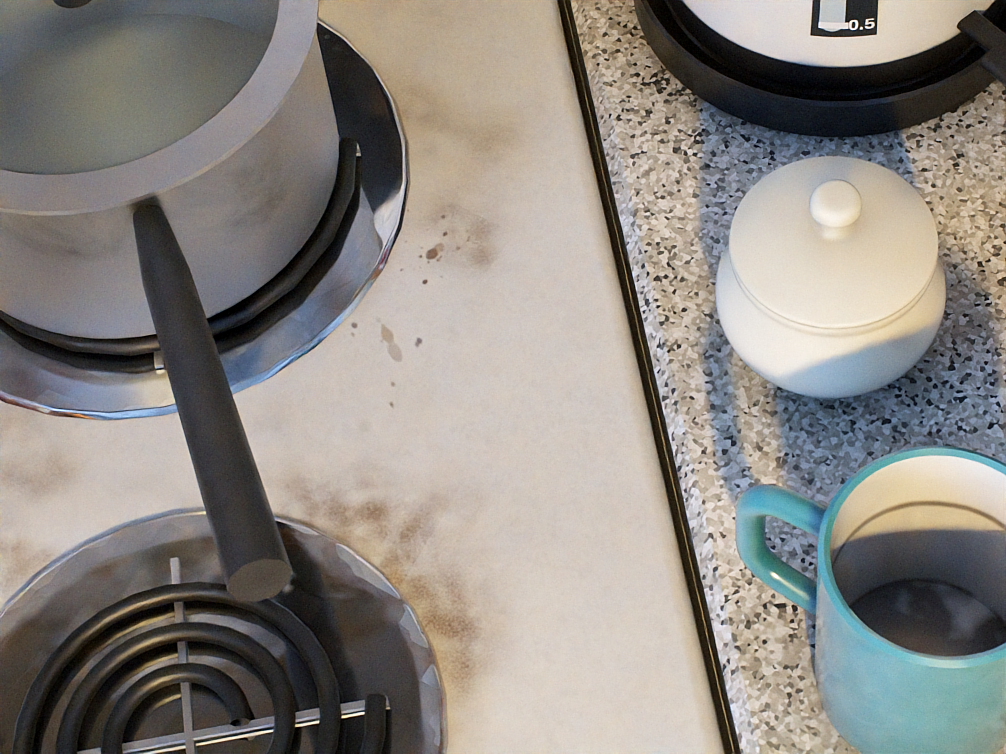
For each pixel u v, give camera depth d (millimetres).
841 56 927
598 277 932
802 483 866
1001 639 816
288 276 932
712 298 915
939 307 853
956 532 797
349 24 1018
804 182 852
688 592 857
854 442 874
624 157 958
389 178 966
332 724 822
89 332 913
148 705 843
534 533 870
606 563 860
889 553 810
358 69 1000
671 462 901
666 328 909
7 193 841
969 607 824
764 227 843
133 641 847
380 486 887
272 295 929
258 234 899
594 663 838
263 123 851
